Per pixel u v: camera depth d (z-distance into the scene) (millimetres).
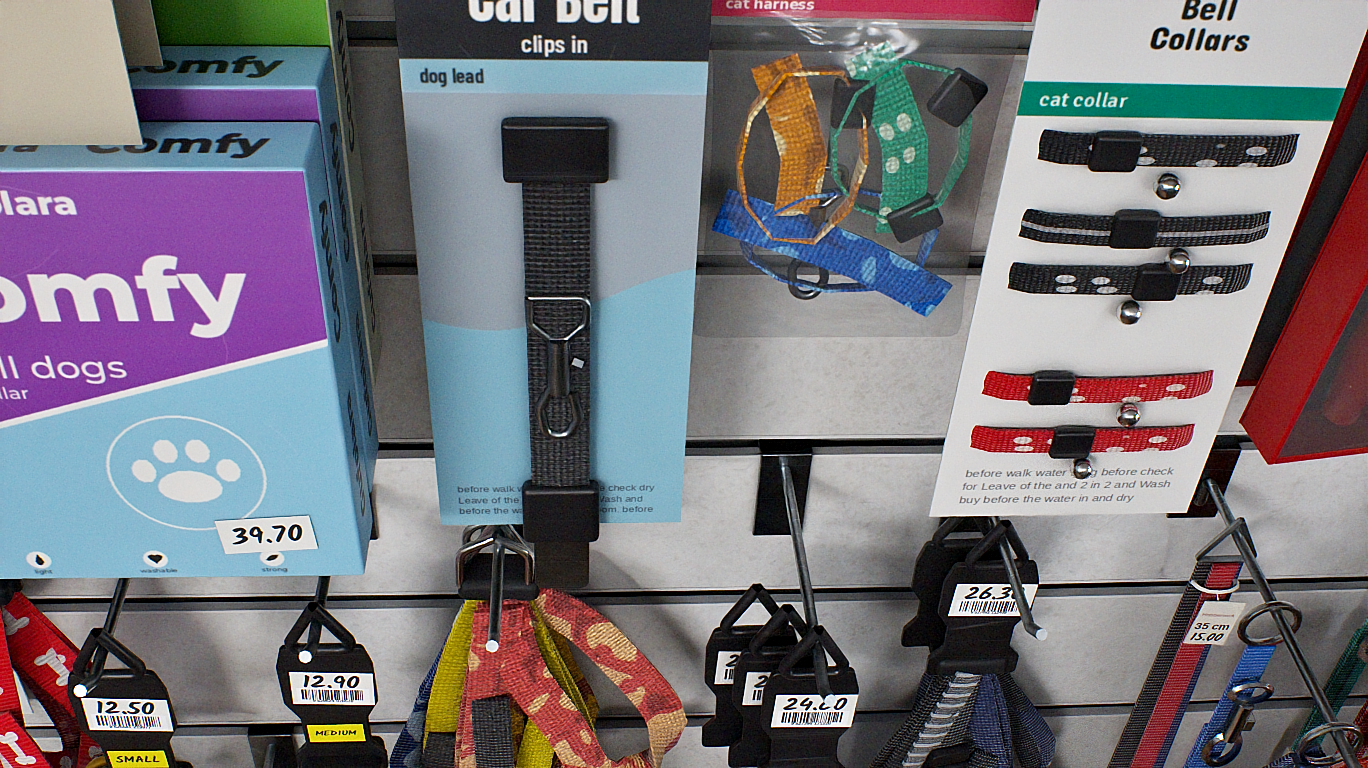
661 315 491
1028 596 632
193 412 437
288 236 399
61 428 438
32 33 369
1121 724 786
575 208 456
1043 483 550
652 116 441
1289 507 682
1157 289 483
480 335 492
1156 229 467
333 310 429
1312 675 565
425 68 426
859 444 656
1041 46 429
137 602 693
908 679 747
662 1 417
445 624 697
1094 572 702
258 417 440
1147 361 513
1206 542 694
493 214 460
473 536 659
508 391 508
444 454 526
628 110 439
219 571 483
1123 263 484
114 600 561
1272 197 470
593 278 479
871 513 665
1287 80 441
